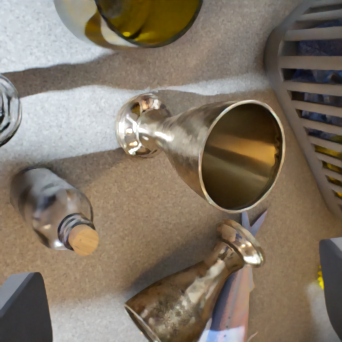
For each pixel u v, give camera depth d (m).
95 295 0.362
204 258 0.417
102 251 0.358
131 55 0.338
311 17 0.374
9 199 0.310
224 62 0.386
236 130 0.295
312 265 0.506
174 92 0.365
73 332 0.358
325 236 0.508
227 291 0.422
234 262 0.378
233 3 0.379
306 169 0.469
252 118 0.278
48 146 0.318
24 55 0.297
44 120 0.313
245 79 0.402
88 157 0.336
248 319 0.466
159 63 0.352
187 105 0.374
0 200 0.307
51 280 0.339
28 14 0.294
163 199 0.379
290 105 0.412
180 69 0.364
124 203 0.360
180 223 0.394
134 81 0.344
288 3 0.412
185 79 0.368
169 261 0.396
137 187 0.364
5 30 0.288
